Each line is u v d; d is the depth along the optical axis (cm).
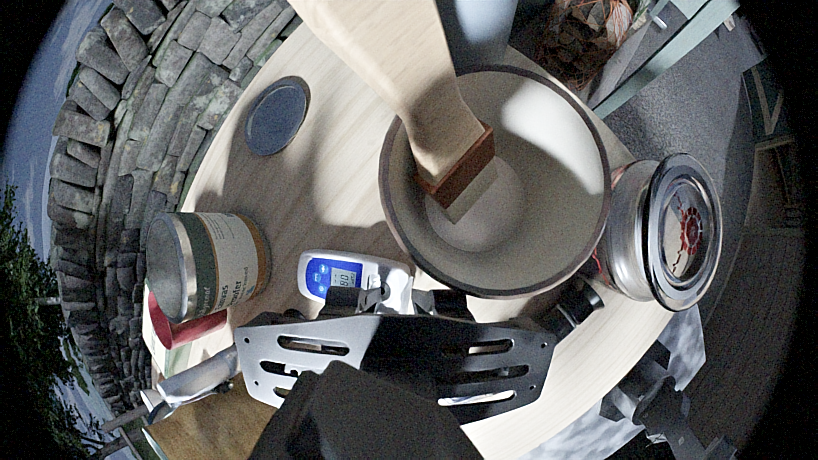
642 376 24.8
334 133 22.8
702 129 57.3
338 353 8.9
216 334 28.6
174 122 54.5
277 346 8.7
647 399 21.3
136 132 43.1
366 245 22.4
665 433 12.1
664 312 15.3
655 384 21.1
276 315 10.7
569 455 31.6
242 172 25.8
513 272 10.8
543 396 18.8
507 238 18.9
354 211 22.5
